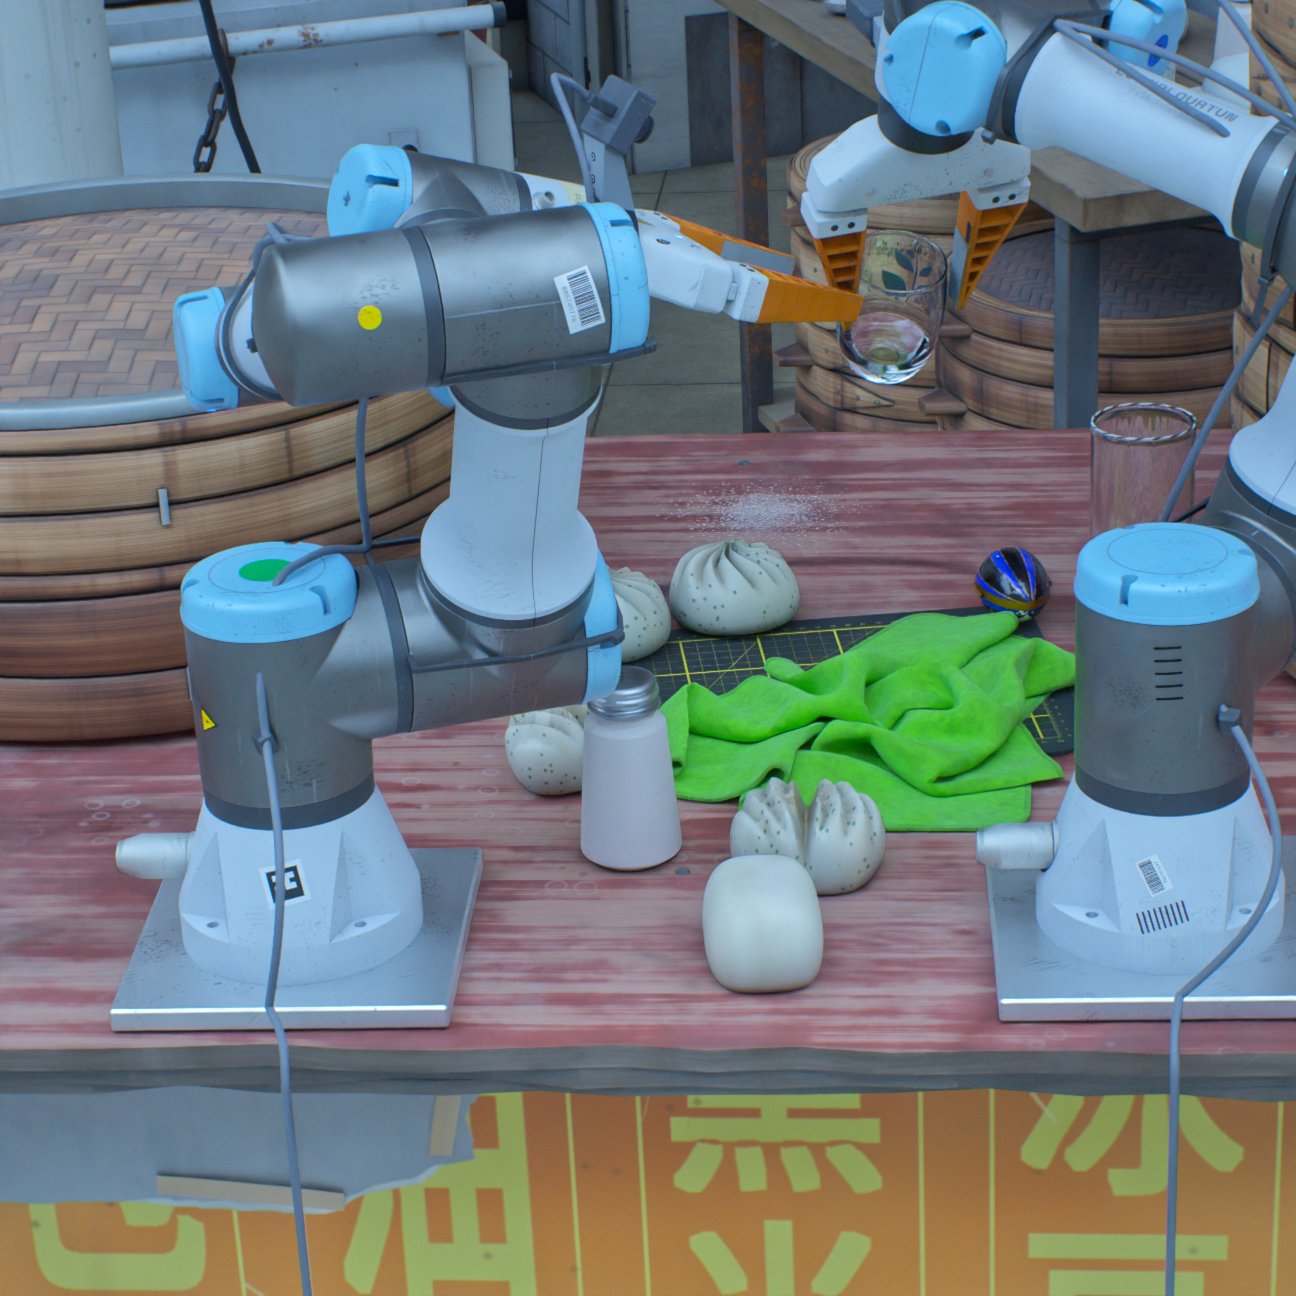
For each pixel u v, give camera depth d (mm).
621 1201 1820
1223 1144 1771
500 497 1530
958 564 2135
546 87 6086
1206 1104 1762
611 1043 1588
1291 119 1450
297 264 1412
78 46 2731
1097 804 1599
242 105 3483
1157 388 2851
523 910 1719
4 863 1798
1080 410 2757
